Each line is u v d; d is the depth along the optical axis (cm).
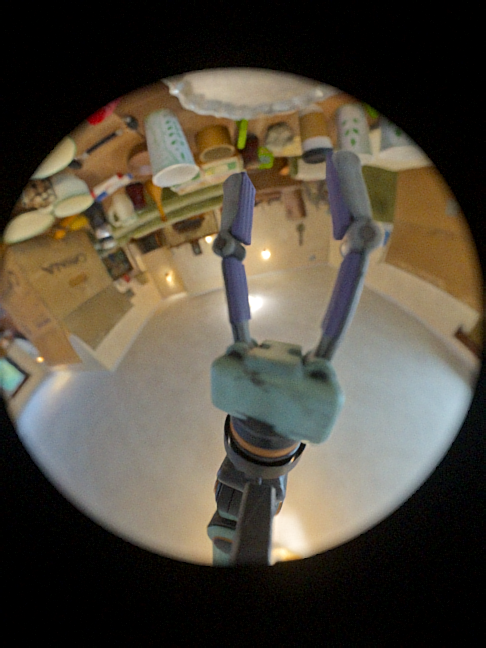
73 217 21.5
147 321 333.9
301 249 360.1
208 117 12.7
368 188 68.1
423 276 33.0
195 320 285.1
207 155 22.3
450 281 22.2
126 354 241.3
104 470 79.5
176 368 190.5
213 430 116.1
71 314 30.3
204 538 41.5
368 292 229.6
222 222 5.8
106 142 9.1
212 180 33.9
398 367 108.4
